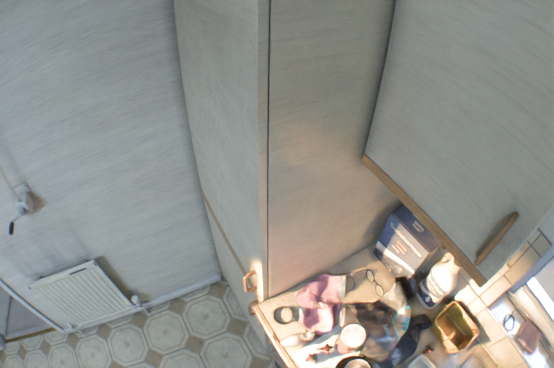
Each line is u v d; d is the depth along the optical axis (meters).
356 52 0.469
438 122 0.449
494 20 0.276
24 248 0.966
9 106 0.632
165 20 0.797
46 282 1.079
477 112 0.370
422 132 0.491
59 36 0.623
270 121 0.479
